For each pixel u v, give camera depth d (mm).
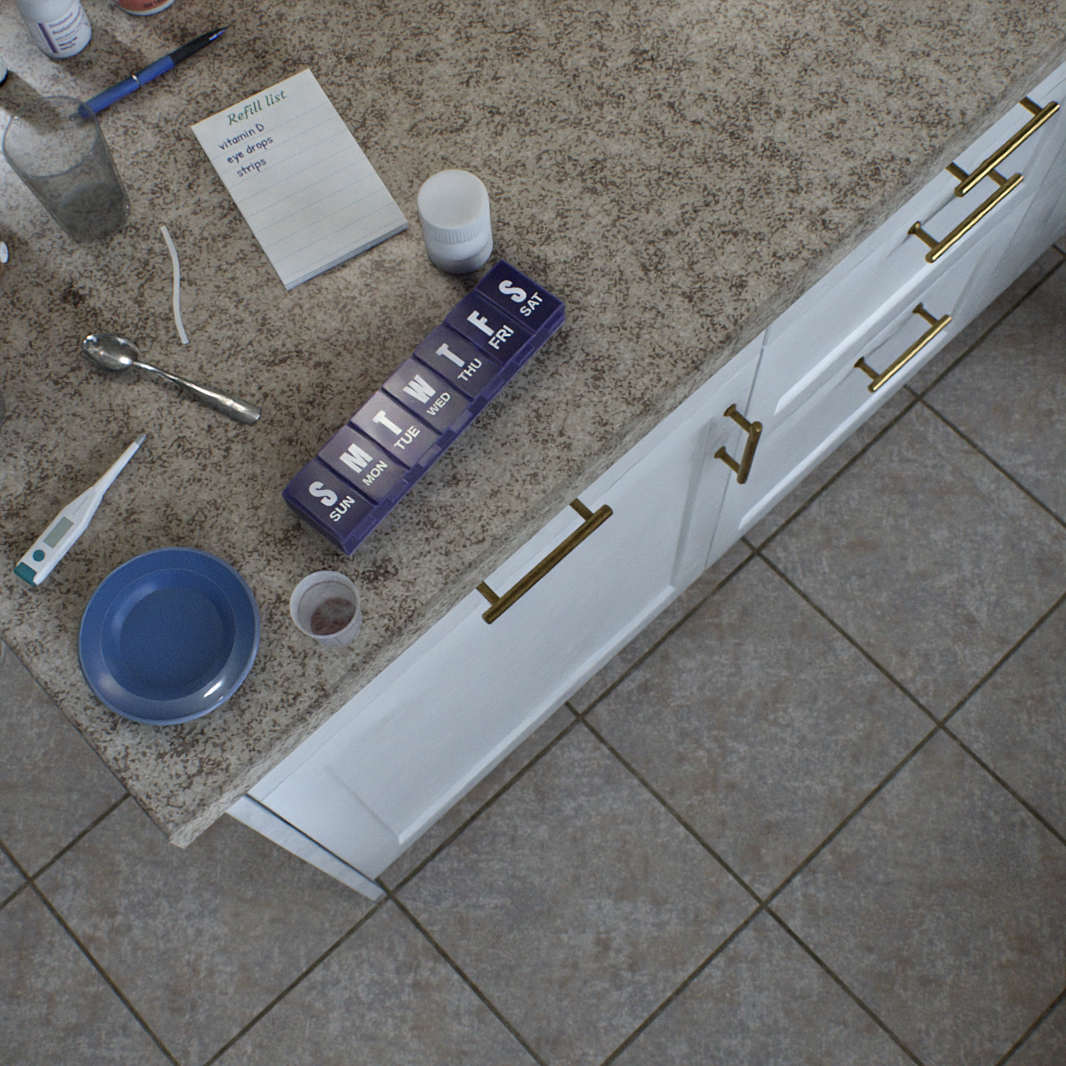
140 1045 1689
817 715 1799
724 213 1002
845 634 1835
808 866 1736
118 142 1040
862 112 1027
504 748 1630
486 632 1218
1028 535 1871
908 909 1714
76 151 1039
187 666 894
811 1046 1664
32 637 912
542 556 1139
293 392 965
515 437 948
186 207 1019
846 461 1916
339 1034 1687
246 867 1758
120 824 1781
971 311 1796
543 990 1696
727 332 970
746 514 1712
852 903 1719
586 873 1742
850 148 1017
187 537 932
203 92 1053
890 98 1031
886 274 1338
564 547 1036
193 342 981
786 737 1791
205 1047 1686
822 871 1733
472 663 1261
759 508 1718
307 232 999
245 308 989
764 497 1719
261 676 898
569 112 1035
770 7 1062
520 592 1026
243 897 1745
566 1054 1671
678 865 1742
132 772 879
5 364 980
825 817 1755
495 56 1055
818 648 1829
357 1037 1685
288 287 990
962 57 1041
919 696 1803
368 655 901
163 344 981
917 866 1731
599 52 1053
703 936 1712
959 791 1760
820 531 1883
